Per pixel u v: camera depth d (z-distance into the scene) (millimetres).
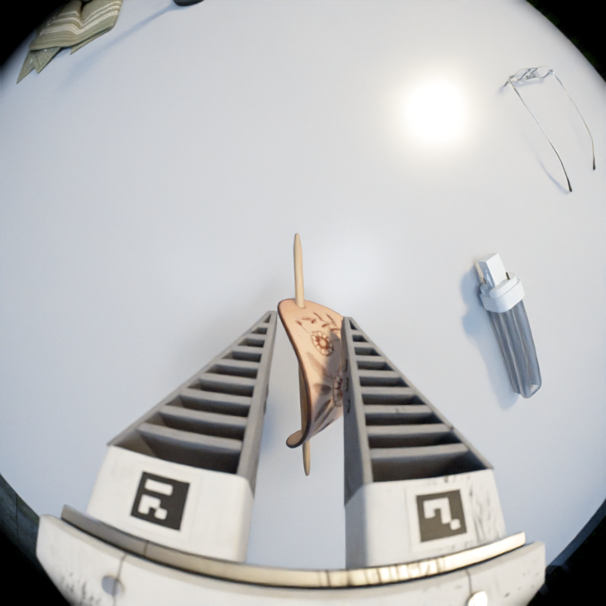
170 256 225
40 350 227
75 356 228
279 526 246
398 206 226
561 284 235
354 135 221
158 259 224
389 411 84
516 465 250
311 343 124
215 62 212
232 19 207
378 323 232
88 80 206
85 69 203
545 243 232
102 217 220
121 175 218
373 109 219
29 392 229
